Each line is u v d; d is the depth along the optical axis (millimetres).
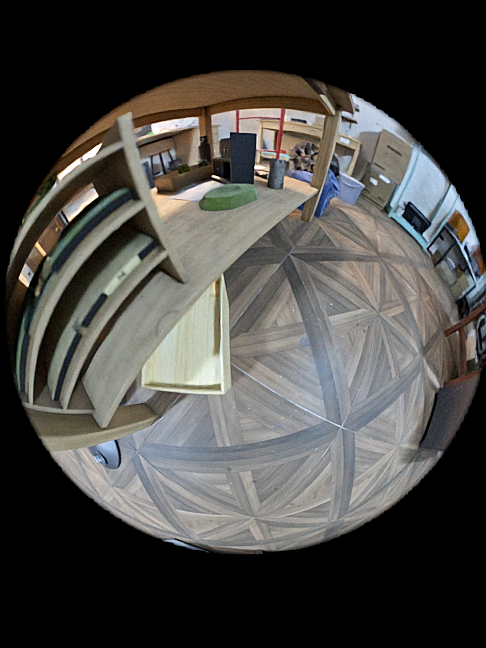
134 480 159
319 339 418
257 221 315
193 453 267
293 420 319
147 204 99
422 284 584
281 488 209
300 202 394
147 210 104
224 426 312
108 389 150
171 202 391
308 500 163
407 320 448
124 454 214
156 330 198
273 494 197
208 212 337
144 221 128
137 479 167
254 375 375
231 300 469
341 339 417
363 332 426
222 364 245
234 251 266
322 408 329
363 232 729
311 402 339
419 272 645
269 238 606
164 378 249
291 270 528
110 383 155
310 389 356
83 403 108
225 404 340
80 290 113
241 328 430
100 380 153
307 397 346
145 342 189
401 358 372
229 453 276
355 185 749
